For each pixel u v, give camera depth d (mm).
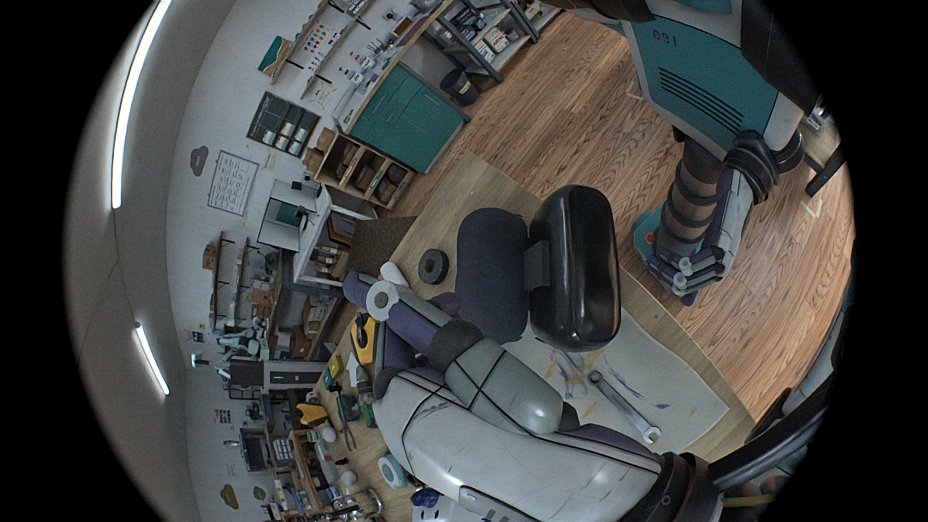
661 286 891
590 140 1259
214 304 2037
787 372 322
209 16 517
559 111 1435
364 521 617
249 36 971
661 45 133
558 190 310
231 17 744
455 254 598
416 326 86
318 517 385
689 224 415
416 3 1244
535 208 481
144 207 840
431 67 2019
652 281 925
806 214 340
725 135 147
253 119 1470
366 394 660
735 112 110
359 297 101
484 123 1895
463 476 53
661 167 957
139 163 612
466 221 391
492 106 1880
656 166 977
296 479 1399
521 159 1574
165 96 605
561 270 281
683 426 211
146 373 872
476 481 51
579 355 362
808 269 326
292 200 1868
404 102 1631
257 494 1770
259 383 1639
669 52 132
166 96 617
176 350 1923
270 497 1882
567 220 285
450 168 2042
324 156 1786
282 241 2079
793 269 400
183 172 1273
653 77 190
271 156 1794
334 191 2417
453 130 2003
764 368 431
